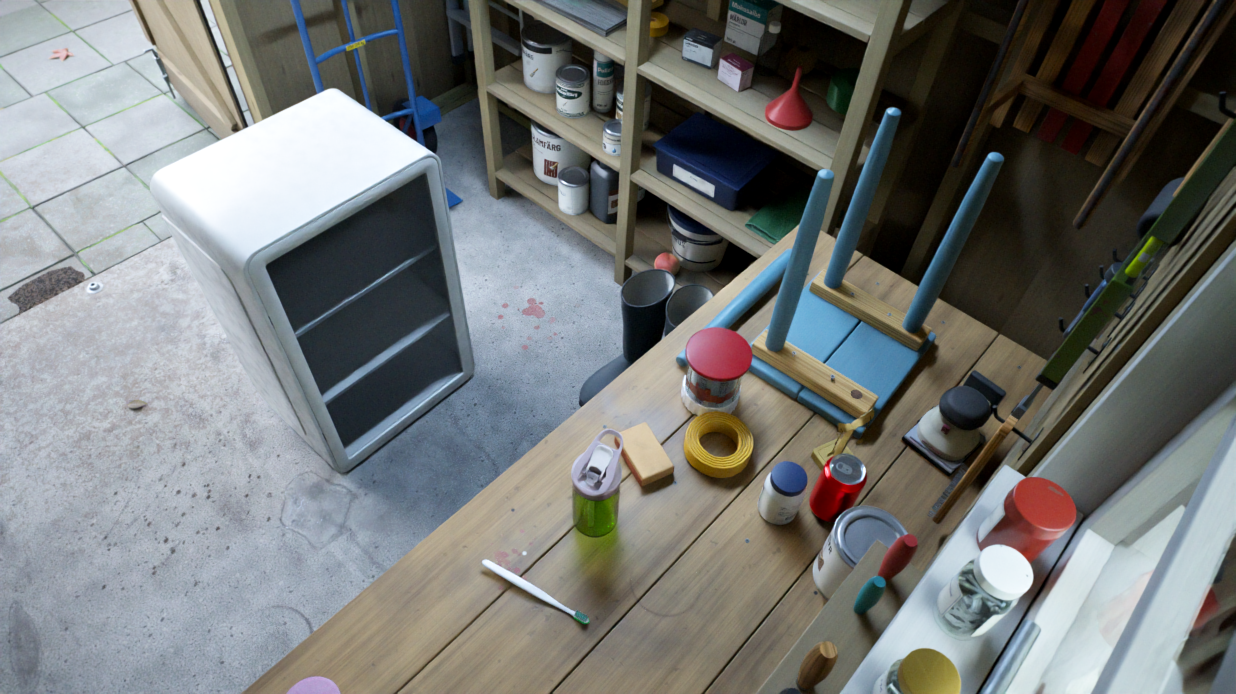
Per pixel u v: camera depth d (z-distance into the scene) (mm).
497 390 2491
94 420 2363
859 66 2192
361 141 1839
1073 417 846
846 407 1376
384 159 1801
